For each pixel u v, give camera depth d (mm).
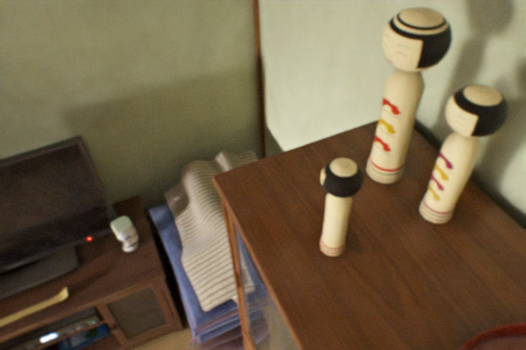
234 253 1008
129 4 1418
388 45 638
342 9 1093
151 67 1598
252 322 1324
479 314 644
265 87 1818
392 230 755
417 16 612
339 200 632
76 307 1549
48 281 1627
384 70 1014
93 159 1763
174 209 1786
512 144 744
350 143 912
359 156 884
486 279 682
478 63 756
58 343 1874
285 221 778
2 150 1575
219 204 1646
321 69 1303
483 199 793
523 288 669
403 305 659
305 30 1317
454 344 615
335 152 895
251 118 1966
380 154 795
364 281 689
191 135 1889
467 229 749
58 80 1489
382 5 944
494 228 748
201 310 1506
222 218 1594
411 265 705
